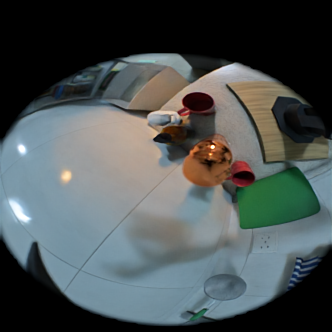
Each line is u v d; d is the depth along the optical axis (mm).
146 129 304
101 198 144
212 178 98
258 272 86
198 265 179
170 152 312
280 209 189
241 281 74
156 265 134
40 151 76
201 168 94
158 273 123
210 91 122
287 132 102
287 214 158
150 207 191
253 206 285
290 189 178
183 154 354
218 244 256
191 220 235
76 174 129
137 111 353
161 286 102
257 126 159
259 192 289
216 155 88
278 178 233
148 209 186
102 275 71
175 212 219
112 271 87
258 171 291
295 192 157
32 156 62
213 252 229
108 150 185
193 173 104
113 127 218
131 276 96
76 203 115
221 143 115
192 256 186
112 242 121
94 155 161
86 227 109
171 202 225
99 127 188
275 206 210
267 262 97
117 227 139
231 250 229
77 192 122
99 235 115
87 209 123
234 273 133
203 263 190
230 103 140
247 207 304
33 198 61
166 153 297
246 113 147
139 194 189
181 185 269
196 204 271
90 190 137
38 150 72
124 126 247
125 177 187
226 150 112
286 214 161
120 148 206
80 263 66
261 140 193
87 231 107
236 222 324
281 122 90
